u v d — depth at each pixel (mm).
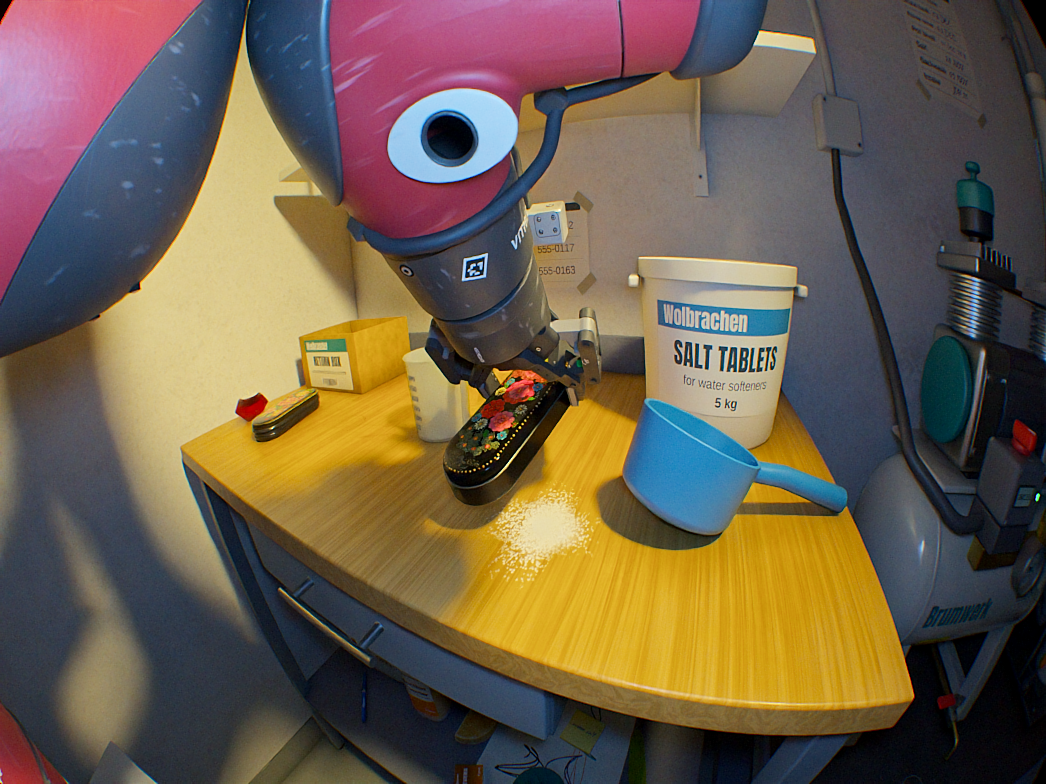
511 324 220
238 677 620
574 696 196
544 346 269
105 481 380
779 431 416
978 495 167
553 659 197
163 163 57
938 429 257
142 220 59
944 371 246
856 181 403
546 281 723
